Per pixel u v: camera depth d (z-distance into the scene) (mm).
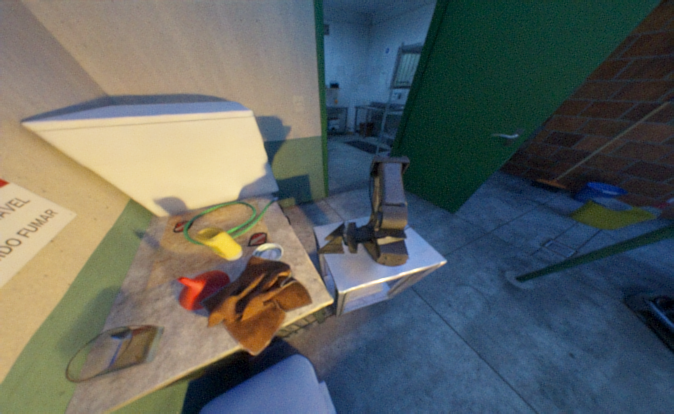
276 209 755
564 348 893
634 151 1722
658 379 797
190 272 501
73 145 457
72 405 293
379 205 402
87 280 404
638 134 1670
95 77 777
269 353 886
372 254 560
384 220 356
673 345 899
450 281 1202
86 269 412
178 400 474
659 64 1470
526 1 909
